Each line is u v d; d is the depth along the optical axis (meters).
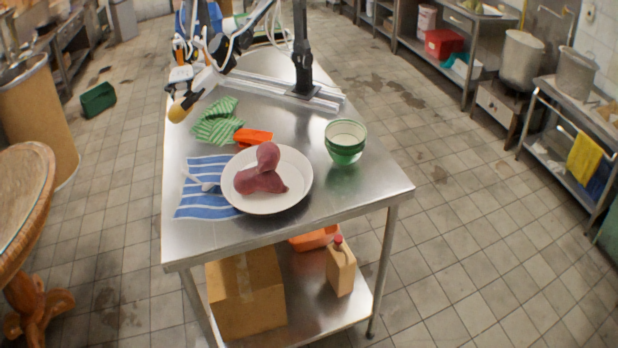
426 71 3.691
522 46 2.263
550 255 1.799
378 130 2.813
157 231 2.068
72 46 4.435
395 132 2.789
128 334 1.551
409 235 1.999
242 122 1.316
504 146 2.589
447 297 1.678
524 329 1.484
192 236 0.909
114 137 2.907
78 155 2.655
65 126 2.408
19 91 1.880
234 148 1.198
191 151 1.196
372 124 2.881
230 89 1.535
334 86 1.498
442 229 2.019
